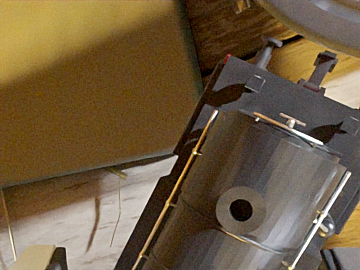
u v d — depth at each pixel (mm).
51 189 303
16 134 290
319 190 82
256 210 75
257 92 104
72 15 254
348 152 100
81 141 270
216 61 238
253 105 105
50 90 272
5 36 277
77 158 274
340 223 103
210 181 85
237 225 76
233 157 83
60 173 283
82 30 254
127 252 105
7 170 300
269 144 80
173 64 236
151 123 248
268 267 86
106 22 247
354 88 213
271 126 82
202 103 109
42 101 276
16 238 326
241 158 82
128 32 242
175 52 234
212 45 237
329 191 84
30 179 294
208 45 238
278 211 82
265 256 85
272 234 83
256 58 106
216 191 84
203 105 109
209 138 89
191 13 238
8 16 273
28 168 292
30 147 287
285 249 86
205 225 86
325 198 84
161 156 263
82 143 270
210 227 85
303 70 221
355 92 213
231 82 106
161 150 250
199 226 86
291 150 79
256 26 226
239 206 80
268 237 83
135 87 248
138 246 104
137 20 239
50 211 307
